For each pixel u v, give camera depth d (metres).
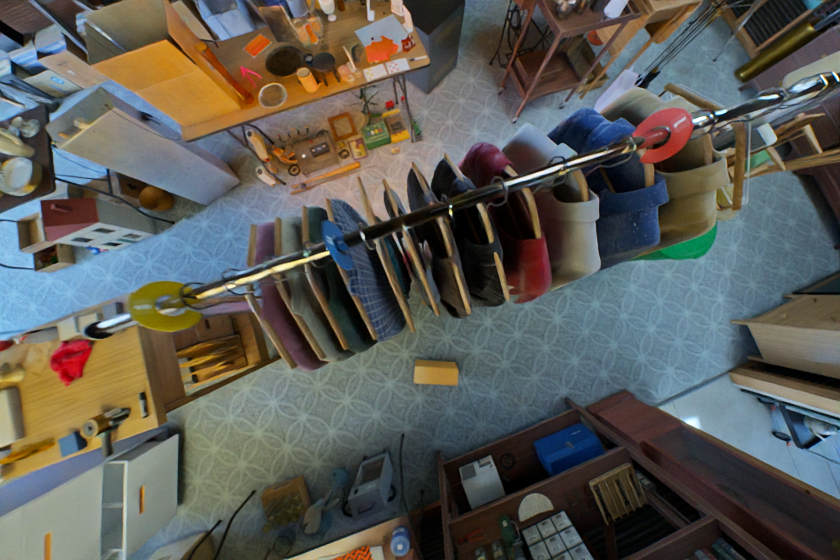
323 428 1.672
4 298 1.764
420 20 1.564
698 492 1.026
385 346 1.754
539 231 0.408
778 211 1.942
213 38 2.081
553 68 1.690
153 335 1.007
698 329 1.797
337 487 1.591
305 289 0.416
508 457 1.523
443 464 1.514
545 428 1.550
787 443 1.580
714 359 1.767
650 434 1.314
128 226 1.667
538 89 1.772
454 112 2.024
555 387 1.728
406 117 2.012
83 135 1.086
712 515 0.783
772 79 1.887
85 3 1.599
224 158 1.943
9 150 1.068
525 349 1.763
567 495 1.133
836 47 1.531
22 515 0.972
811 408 1.339
